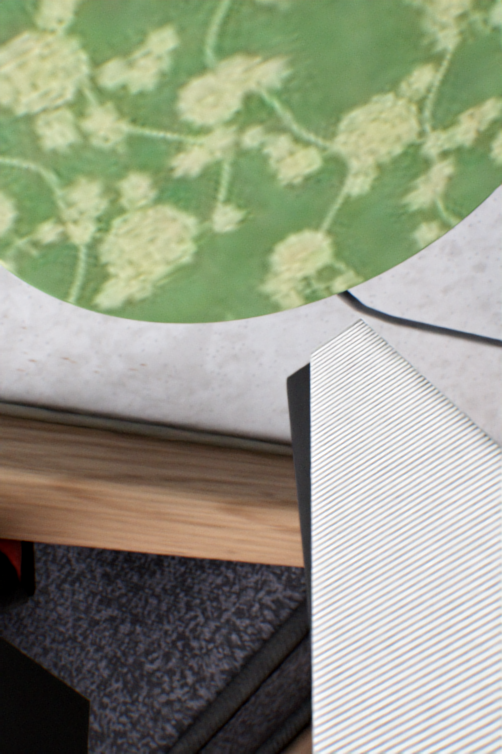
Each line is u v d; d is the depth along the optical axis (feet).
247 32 0.506
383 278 1.040
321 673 0.168
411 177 0.585
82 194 0.539
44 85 0.496
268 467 1.133
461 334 1.125
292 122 0.544
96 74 0.500
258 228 0.580
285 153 0.555
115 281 0.578
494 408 1.204
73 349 0.998
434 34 0.531
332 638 0.171
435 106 0.559
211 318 0.612
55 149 0.519
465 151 0.583
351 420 0.206
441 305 1.083
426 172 0.585
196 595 1.602
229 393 1.085
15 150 0.514
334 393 0.216
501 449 0.176
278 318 1.039
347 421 0.207
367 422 0.203
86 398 1.041
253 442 1.134
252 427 1.124
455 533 0.170
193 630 1.605
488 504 0.169
